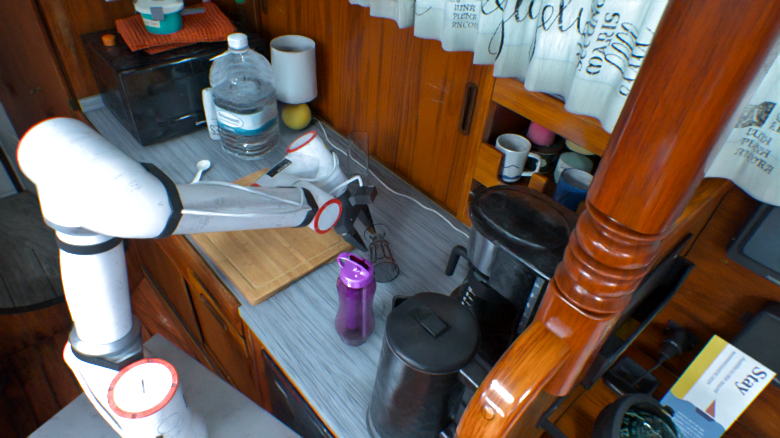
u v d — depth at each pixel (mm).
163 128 1499
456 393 760
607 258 402
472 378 700
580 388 911
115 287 849
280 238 1231
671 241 621
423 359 702
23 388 1857
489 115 1142
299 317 1085
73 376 1904
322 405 938
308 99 1545
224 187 809
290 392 1084
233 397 1097
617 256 397
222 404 1083
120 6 1557
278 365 1047
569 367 493
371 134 1512
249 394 1620
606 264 408
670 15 301
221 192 790
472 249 942
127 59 1405
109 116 1628
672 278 799
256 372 1275
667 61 309
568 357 481
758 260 772
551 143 1230
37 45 1550
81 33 1525
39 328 1970
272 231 1248
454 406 792
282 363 1005
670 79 312
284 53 1433
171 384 884
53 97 1695
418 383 721
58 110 1730
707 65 294
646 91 327
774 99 519
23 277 2240
